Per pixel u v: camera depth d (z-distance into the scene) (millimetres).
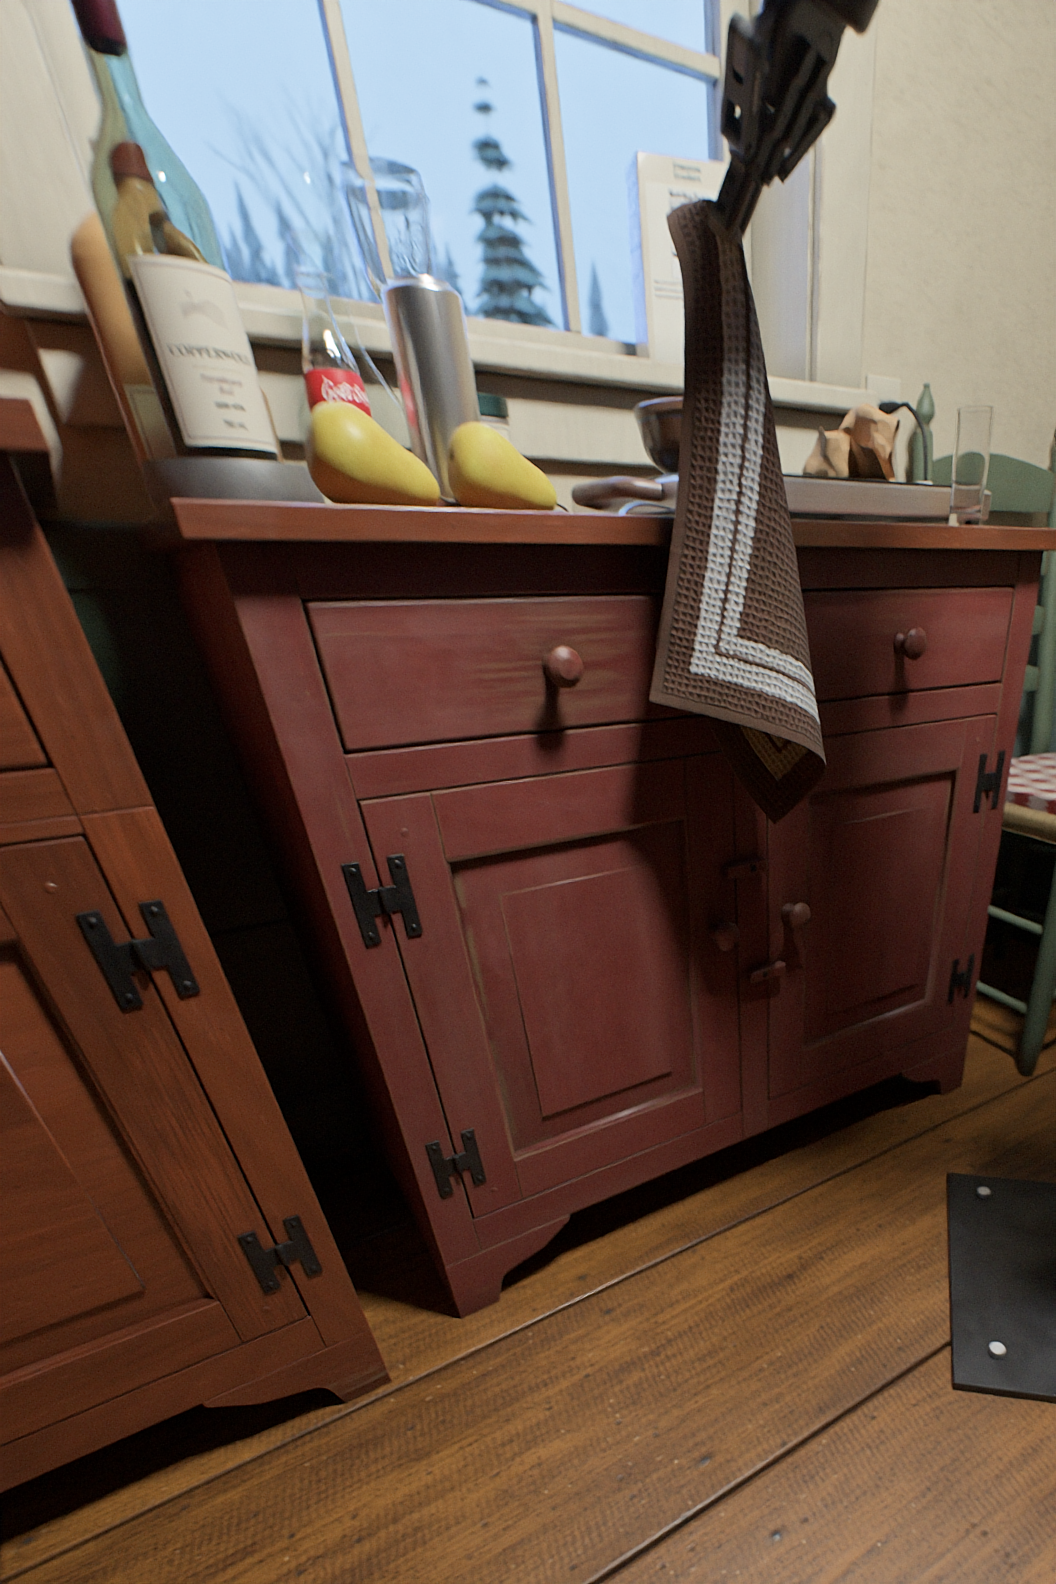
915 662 958
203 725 929
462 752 710
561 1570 743
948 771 1083
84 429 779
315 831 670
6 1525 783
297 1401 900
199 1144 684
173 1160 678
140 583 843
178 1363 760
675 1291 1034
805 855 991
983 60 1104
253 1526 780
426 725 684
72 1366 704
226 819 981
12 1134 604
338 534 579
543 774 771
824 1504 794
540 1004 868
